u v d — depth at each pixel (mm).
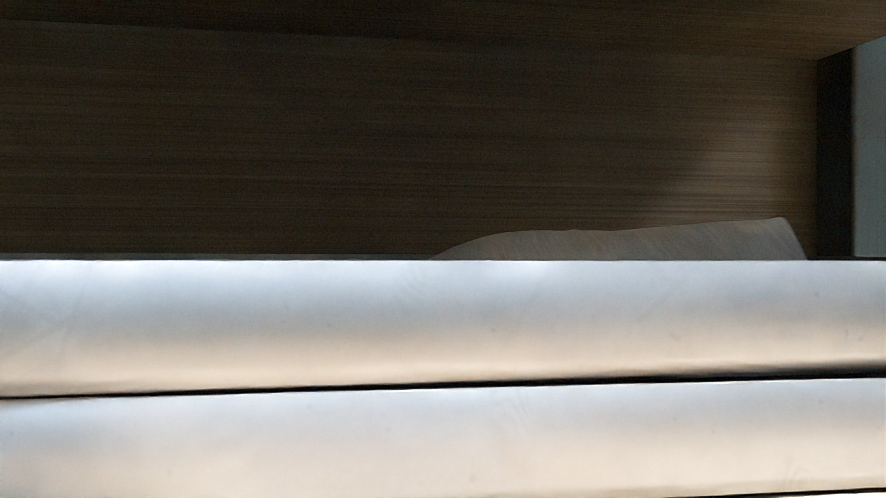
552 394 188
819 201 691
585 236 317
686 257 298
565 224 655
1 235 580
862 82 653
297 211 617
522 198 649
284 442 179
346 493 181
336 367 179
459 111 640
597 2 536
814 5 540
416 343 182
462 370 185
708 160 677
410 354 182
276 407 178
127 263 170
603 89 661
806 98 694
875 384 202
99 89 592
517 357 186
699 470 194
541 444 188
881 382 202
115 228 594
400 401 183
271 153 614
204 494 176
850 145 654
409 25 592
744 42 636
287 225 616
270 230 613
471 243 336
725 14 562
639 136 666
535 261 188
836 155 670
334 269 178
